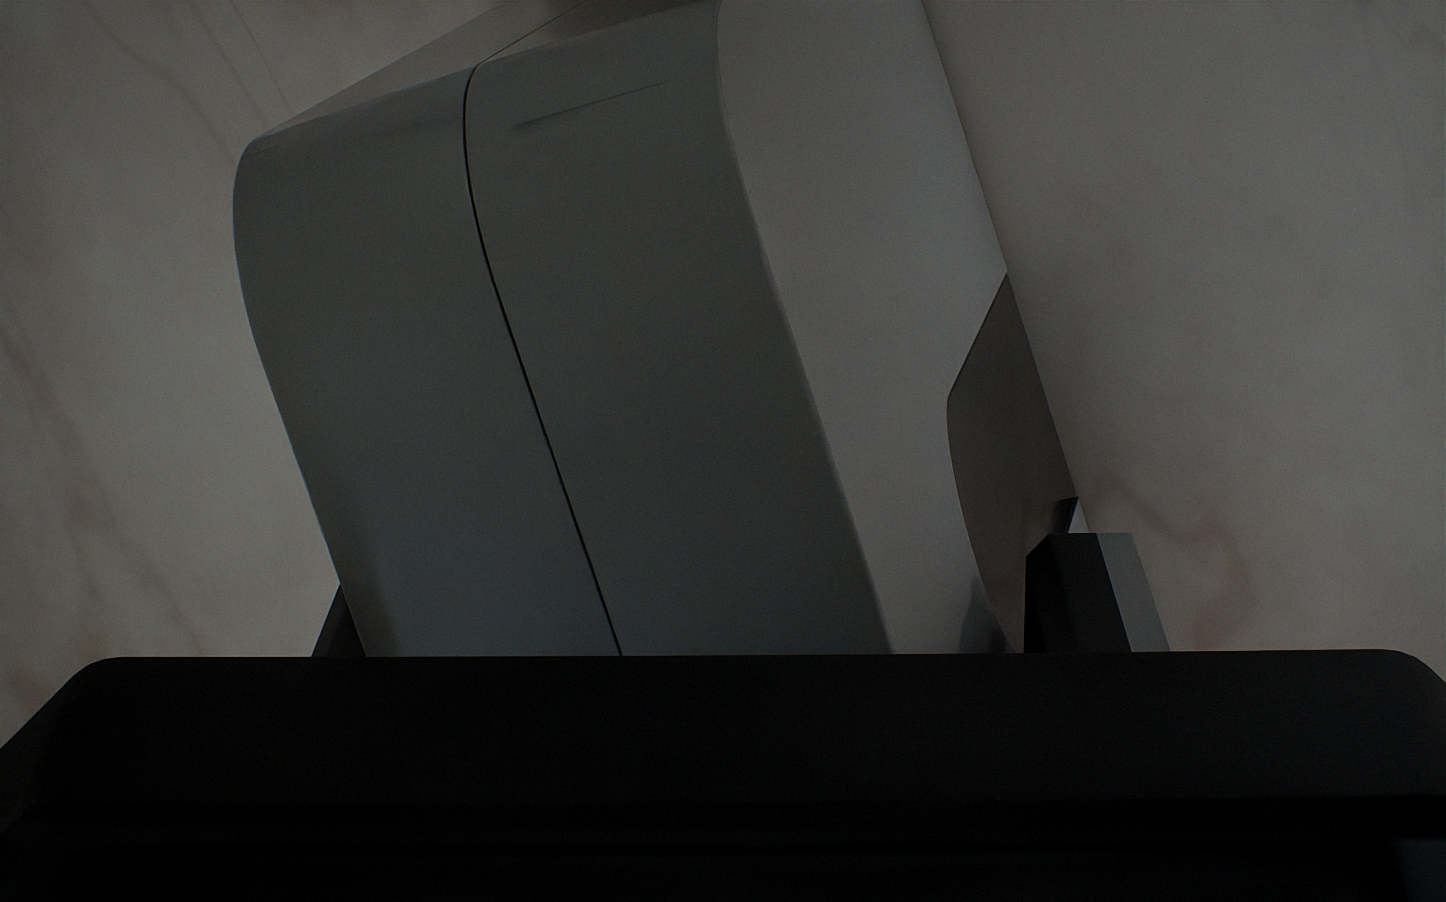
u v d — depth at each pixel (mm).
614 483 261
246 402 383
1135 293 364
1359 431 364
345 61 372
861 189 298
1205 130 359
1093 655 240
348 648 275
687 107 256
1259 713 231
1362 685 235
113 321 384
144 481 388
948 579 288
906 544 276
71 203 381
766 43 276
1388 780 222
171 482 387
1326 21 354
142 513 389
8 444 389
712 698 235
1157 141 360
